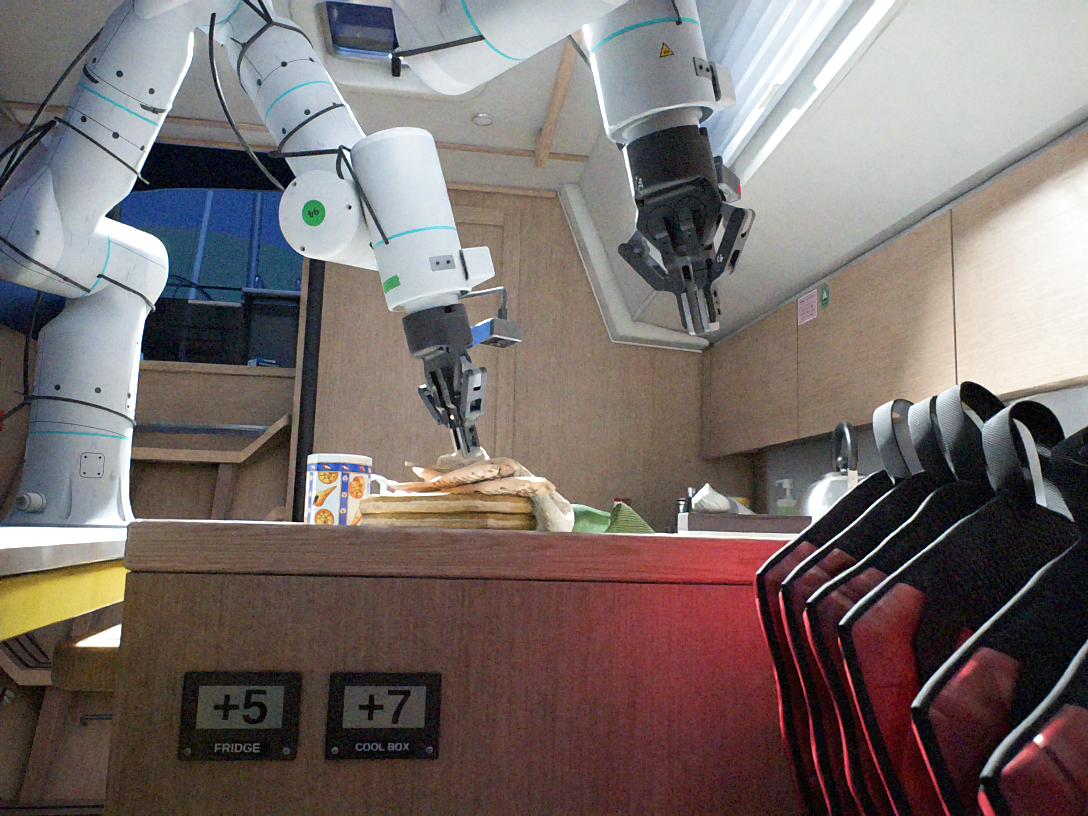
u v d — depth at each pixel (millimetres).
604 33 738
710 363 2681
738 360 2447
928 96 1291
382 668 575
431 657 580
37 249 1076
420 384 2615
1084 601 362
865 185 1580
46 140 2533
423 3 727
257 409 2718
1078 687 285
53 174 1092
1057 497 508
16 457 2464
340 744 560
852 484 1529
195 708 550
